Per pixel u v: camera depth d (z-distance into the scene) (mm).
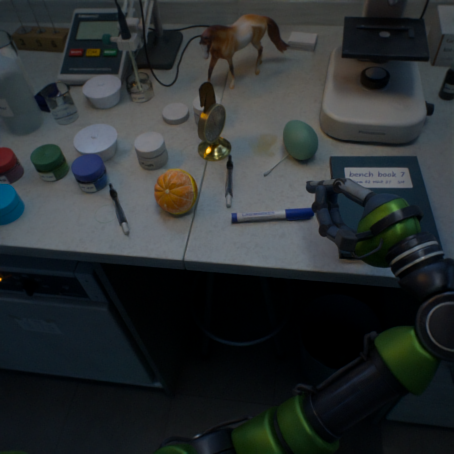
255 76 964
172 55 1004
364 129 778
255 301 1626
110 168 812
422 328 452
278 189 754
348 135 795
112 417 1401
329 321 1426
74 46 997
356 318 1355
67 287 900
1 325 1100
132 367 1223
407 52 721
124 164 816
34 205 766
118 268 871
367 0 786
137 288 992
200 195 757
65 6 1129
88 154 771
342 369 512
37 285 913
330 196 602
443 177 747
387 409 1210
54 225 735
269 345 1517
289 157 801
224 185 768
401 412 1214
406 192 714
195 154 821
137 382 1346
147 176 793
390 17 798
